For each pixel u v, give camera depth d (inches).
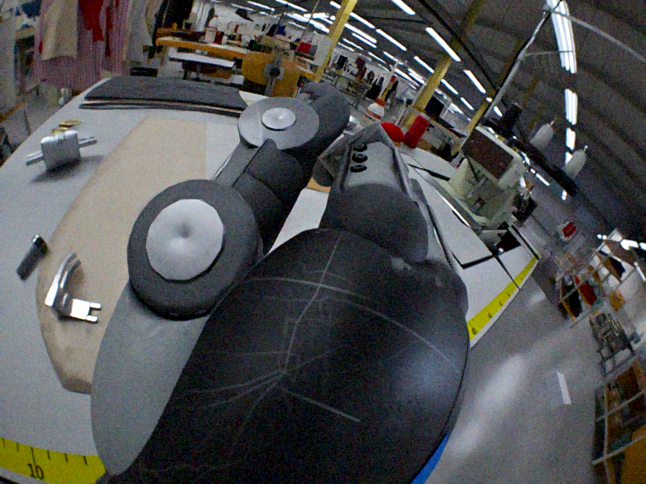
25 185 3.00
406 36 597.97
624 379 37.69
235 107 11.32
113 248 3.76
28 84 43.33
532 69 262.45
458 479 21.72
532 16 136.84
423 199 2.83
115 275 3.43
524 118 541.42
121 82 8.90
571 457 22.40
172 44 37.97
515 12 157.86
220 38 67.16
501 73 237.89
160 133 7.47
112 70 30.13
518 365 49.22
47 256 2.66
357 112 235.81
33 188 3.16
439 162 29.09
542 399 40.99
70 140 3.88
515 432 30.91
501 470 22.83
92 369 2.12
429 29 148.14
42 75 16.24
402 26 514.26
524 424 33.01
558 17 34.25
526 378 46.06
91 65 21.70
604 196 339.64
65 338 2.10
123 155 5.75
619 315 142.54
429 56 692.31
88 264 3.21
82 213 3.78
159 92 9.32
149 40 38.57
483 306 8.04
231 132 9.73
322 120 2.00
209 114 10.51
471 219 16.09
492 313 7.92
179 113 9.40
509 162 13.97
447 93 782.71
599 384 60.22
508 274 12.09
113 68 29.92
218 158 7.77
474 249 11.91
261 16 457.69
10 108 14.54
